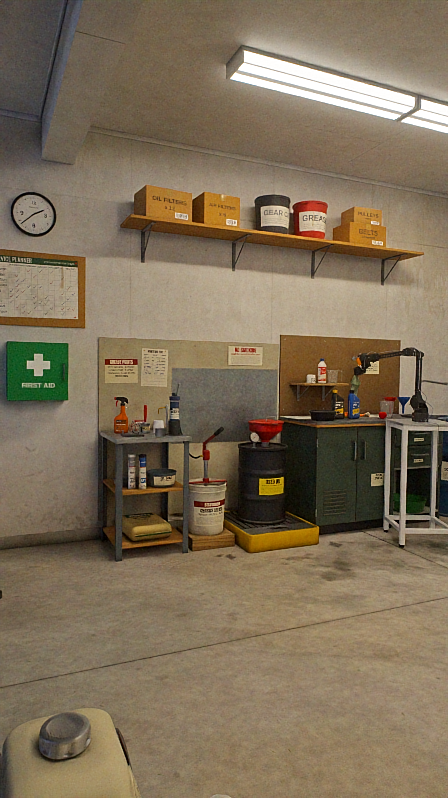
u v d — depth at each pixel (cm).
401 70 318.7
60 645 251.4
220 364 444.3
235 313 449.2
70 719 88.2
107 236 405.1
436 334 536.5
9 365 366.3
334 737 190.3
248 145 426.8
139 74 326.9
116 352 410.0
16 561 360.7
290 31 283.8
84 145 395.9
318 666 236.4
